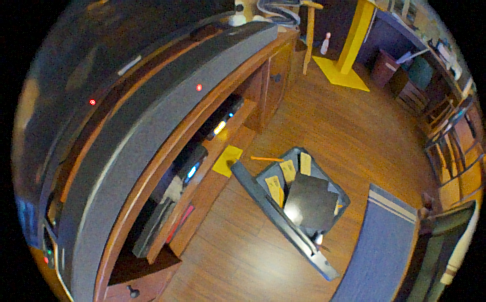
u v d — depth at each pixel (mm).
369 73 1236
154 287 291
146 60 358
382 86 1129
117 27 117
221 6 292
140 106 143
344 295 392
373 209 581
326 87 1001
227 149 627
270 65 364
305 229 571
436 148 701
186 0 195
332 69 1131
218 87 238
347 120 852
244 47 235
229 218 607
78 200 88
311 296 427
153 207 308
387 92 1092
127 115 138
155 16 170
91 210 91
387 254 453
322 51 1302
